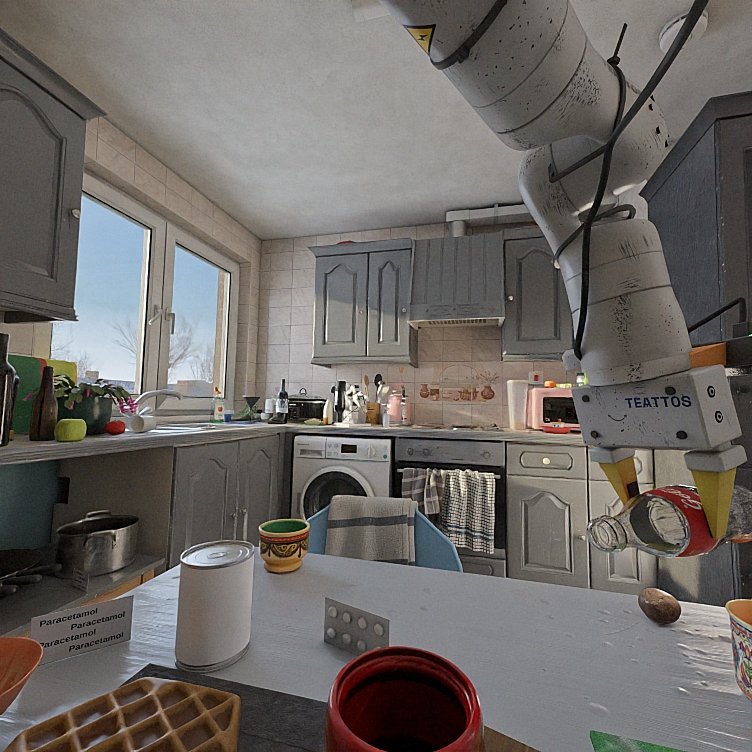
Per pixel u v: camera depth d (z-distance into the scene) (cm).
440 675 18.4
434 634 49.1
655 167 29.4
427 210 266.0
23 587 122.0
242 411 284.2
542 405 223.7
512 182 231.9
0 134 121.3
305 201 257.6
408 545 78.5
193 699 34.9
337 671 41.9
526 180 32.6
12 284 123.7
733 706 38.8
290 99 173.1
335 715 15.3
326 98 172.0
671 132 189.9
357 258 263.8
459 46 22.1
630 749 33.0
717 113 139.9
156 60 155.9
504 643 47.6
